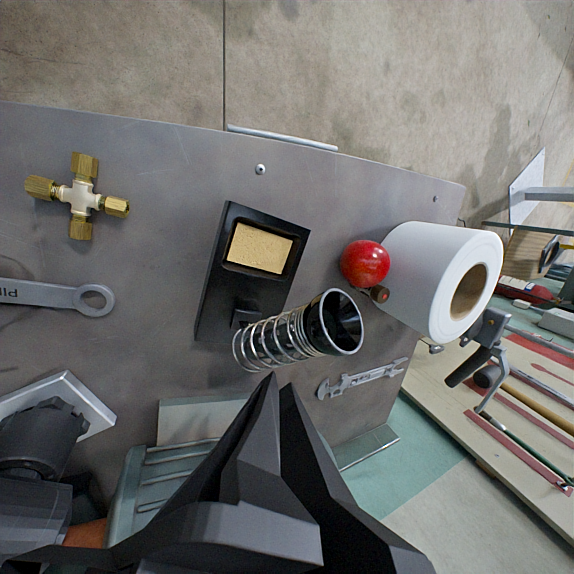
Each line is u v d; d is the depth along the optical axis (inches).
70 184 6.25
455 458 19.33
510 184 75.75
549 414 20.35
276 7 31.62
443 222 13.93
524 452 18.40
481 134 60.16
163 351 9.53
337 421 17.78
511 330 13.33
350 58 38.81
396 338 16.60
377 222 11.67
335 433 18.47
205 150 7.41
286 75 35.98
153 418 10.59
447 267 8.76
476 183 67.24
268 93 36.04
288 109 38.27
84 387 8.48
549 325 45.51
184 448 9.37
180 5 27.44
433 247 9.63
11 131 5.30
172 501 2.58
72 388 7.93
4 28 22.15
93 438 9.65
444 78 48.32
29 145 5.55
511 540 13.81
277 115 37.97
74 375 8.32
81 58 25.72
